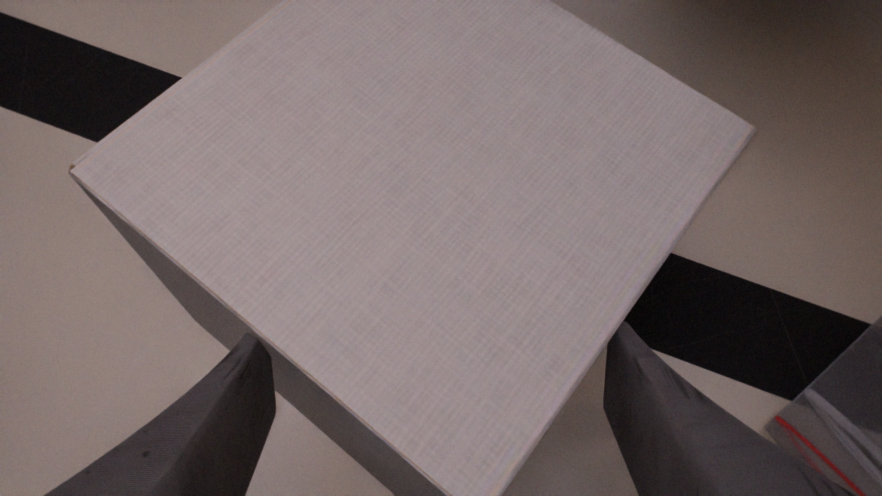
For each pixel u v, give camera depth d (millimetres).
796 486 77
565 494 193
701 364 213
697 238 233
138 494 77
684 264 228
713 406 95
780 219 239
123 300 208
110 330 204
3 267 210
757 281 228
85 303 207
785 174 248
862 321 224
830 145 256
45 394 194
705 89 263
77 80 242
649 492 103
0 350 199
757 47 275
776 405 209
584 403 205
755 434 88
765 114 260
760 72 269
